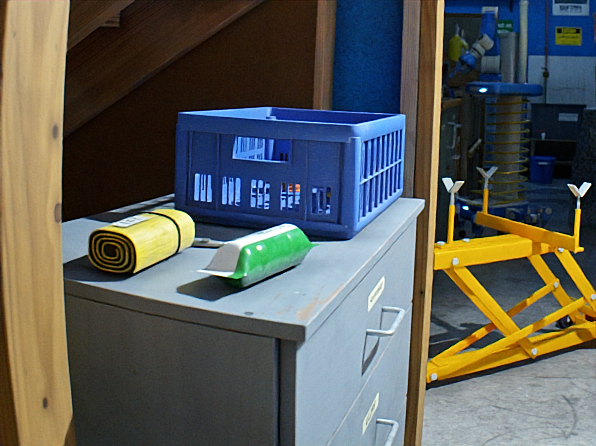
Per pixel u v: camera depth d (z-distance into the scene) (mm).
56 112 576
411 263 1294
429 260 1437
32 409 500
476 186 5764
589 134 4578
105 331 648
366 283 908
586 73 7498
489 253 2040
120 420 636
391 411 1132
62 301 567
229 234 959
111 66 1542
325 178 985
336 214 971
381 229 1053
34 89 546
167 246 764
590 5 7563
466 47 5157
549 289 2338
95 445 640
